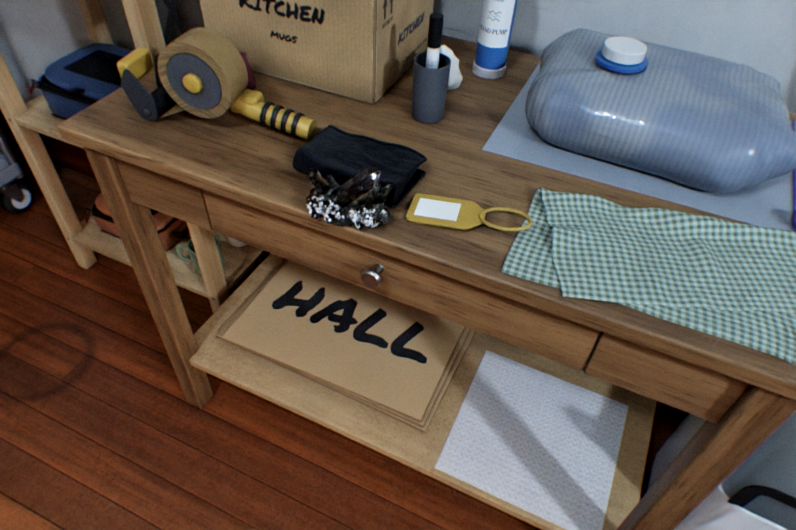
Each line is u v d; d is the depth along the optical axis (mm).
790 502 805
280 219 773
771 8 852
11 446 1261
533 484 1050
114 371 1402
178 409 1335
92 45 1337
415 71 804
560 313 620
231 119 839
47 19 1553
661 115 712
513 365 1231
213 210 827
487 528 1170
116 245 1536
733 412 630
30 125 1282
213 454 1261
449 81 889
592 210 709
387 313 1290
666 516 805
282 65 906
